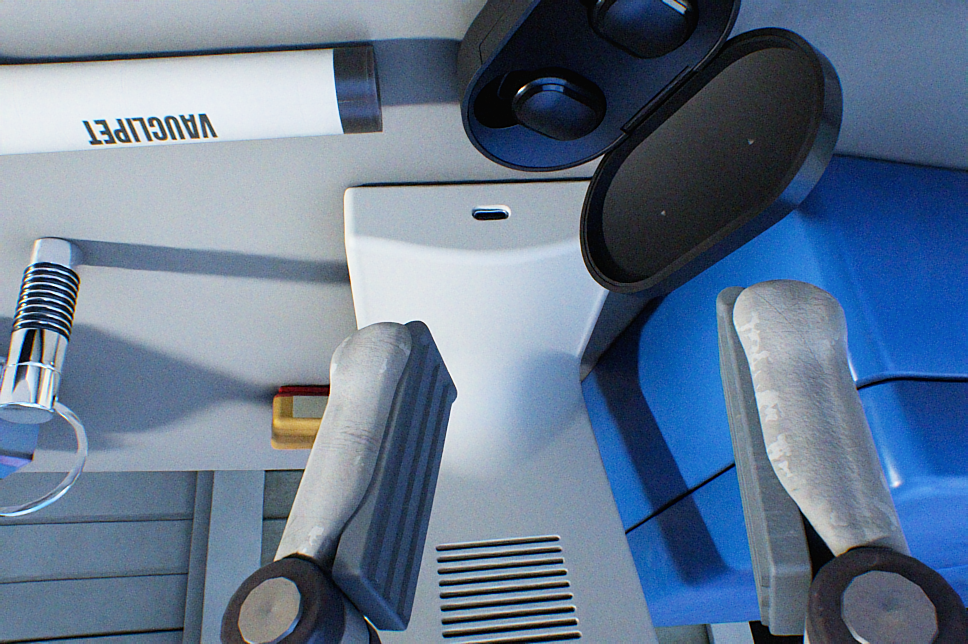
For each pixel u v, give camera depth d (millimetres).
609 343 296
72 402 292
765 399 79
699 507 232
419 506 94
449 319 216
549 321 227
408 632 197
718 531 223
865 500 70
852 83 187
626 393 280
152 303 239
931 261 195
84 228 204
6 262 214
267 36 158
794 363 80
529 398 249
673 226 160
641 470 267
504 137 166
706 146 157
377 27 158
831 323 83
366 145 188
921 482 161
